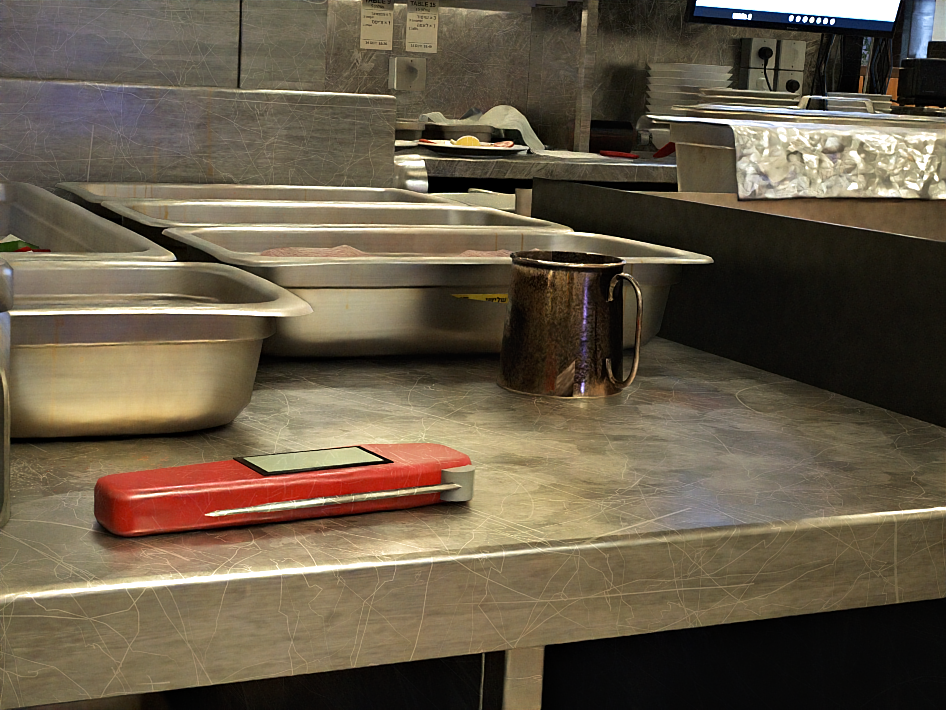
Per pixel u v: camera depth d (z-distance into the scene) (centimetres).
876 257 93.2
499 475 66.9
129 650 51.1
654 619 59.9
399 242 106.3
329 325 89.6
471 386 86.2
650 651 106.5
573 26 425.1
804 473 70.2
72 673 50.4
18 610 49.2
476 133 381.2
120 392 67.9
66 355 66.4
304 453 61.1
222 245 101.0
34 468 63.9
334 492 58.7
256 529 57.1
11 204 128.5
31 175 135.8
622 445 73.8
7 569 51.1
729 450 74.0
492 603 56.7
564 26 423.9
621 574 58.9
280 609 53.1
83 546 54.0
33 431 67.2
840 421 82.1
